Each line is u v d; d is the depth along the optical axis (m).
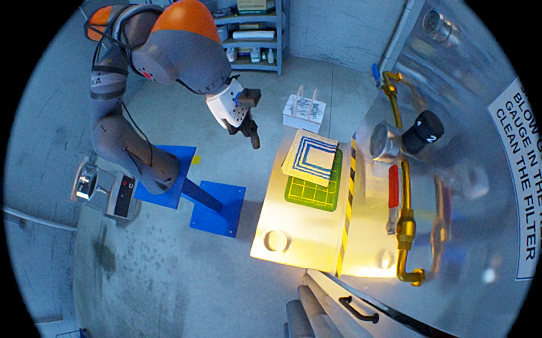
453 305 0.090
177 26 0.139
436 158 0.184
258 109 1.928
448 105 0.142
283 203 0.663
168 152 0.718
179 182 0.731
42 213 0.781
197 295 1.375
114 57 0.219
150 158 0.561
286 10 1.380
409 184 0.208
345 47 1.851
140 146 0.475
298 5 1.333
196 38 0.171
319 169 0.678
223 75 0.267
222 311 1.334
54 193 1.037
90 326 1.064
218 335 1.256
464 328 0.056
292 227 0.638
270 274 1.433
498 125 0.054
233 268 1.452
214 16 1.283
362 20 1.278
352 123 1.854
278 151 0.725
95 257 1.438
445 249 0.140
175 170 0.720
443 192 0.164
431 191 0.193
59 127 0.899
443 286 0.121
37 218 0.656
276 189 0.679
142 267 1.438
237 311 1.335
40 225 0.723
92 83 0.218
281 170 0.701
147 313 1.283
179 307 1.331
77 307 1.127
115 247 1.491
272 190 0.678
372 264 0.329
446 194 0.158
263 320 1.309
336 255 0.589
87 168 0.911
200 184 1.666
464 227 0.114
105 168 1.820
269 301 1.362
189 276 1.427
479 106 0.079
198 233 1.543
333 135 1.803
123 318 1.224
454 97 0.124
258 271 1.442
